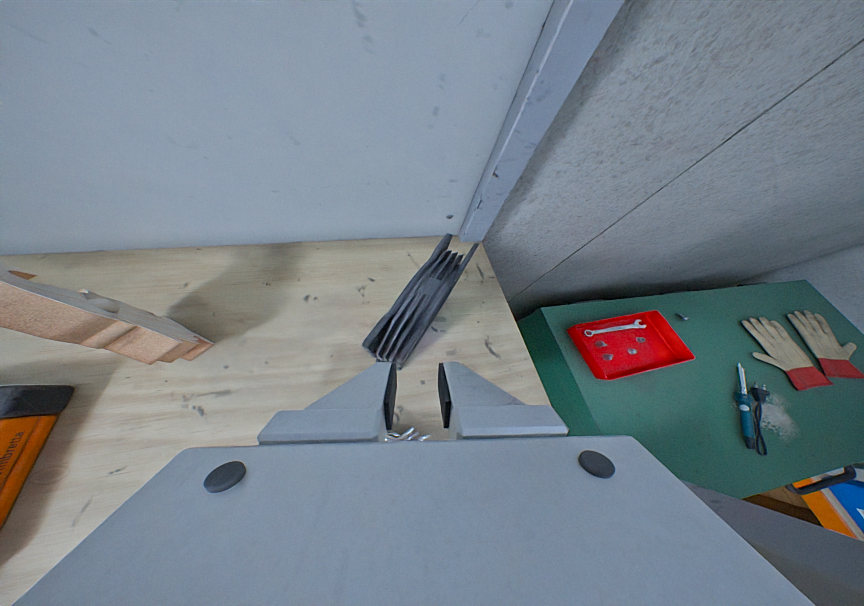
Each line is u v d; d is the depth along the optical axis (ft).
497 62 0.495
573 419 1.867
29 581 0.508
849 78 0.711
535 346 2.182
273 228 0.871
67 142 0.521
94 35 0.385
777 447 1.685
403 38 0.440
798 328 2.161
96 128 0.504
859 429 1.820
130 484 0.593
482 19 0.431
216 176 0.646
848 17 0.565
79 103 0.462
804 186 1.240
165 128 0.522
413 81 0.505
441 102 0.552
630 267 2.076
